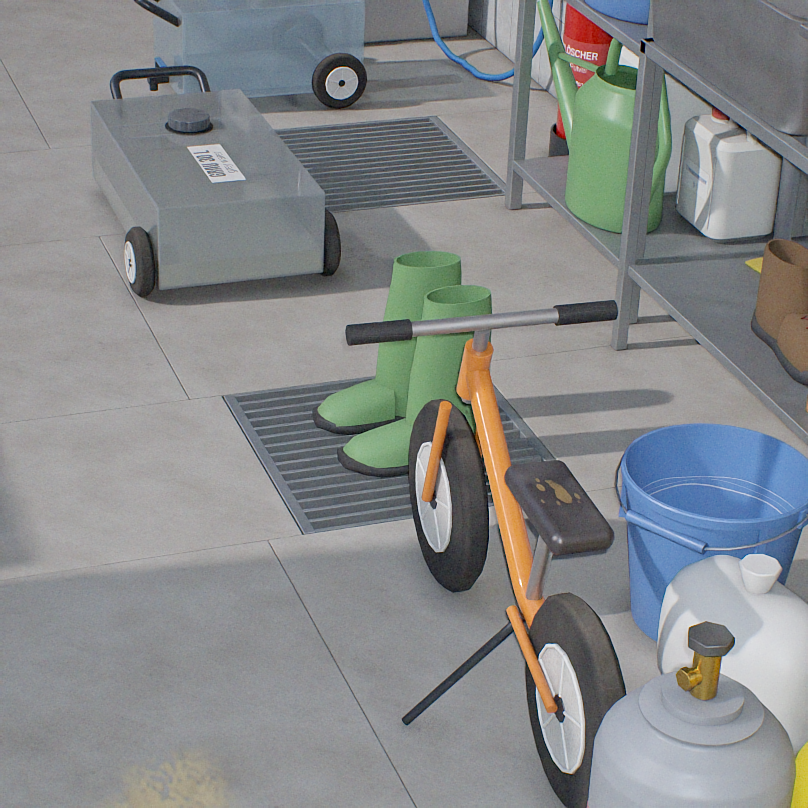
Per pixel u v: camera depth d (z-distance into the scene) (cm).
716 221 416.0
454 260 362.6
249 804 277.1
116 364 387.7
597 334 407.4
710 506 325.8
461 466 307.6
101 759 284.2
